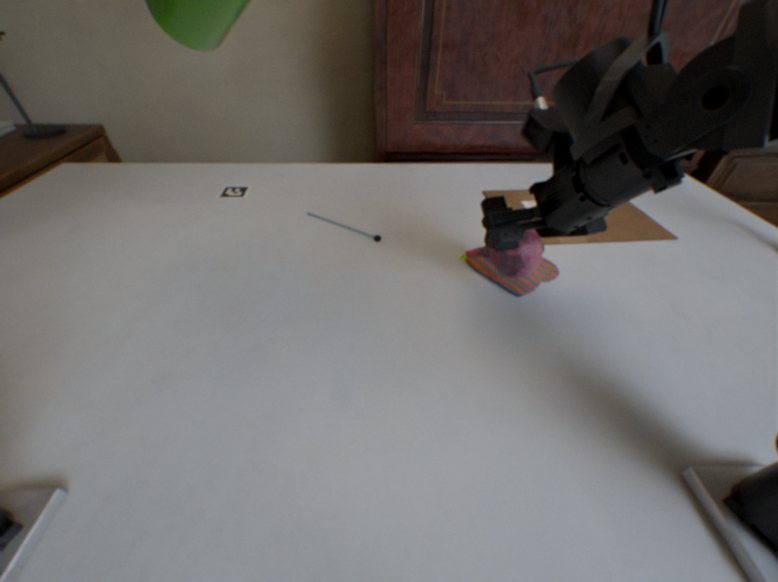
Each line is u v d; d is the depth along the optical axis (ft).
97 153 3.812
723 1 2.394
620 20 2.437
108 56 3.633
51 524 0.901
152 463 1.020
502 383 1.247
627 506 0.954
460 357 1.333
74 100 3.889
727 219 2.190
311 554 0.862
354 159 4.493
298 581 0.822
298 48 3.667
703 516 0.938
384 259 1.808
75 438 1.072
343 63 3.777
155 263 1.752
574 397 1.208
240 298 1.565
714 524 0.918
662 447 1.080
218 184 2.460
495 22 2.410
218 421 1.121
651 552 0.876
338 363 1.302
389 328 1.441
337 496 0.961
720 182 3.243
